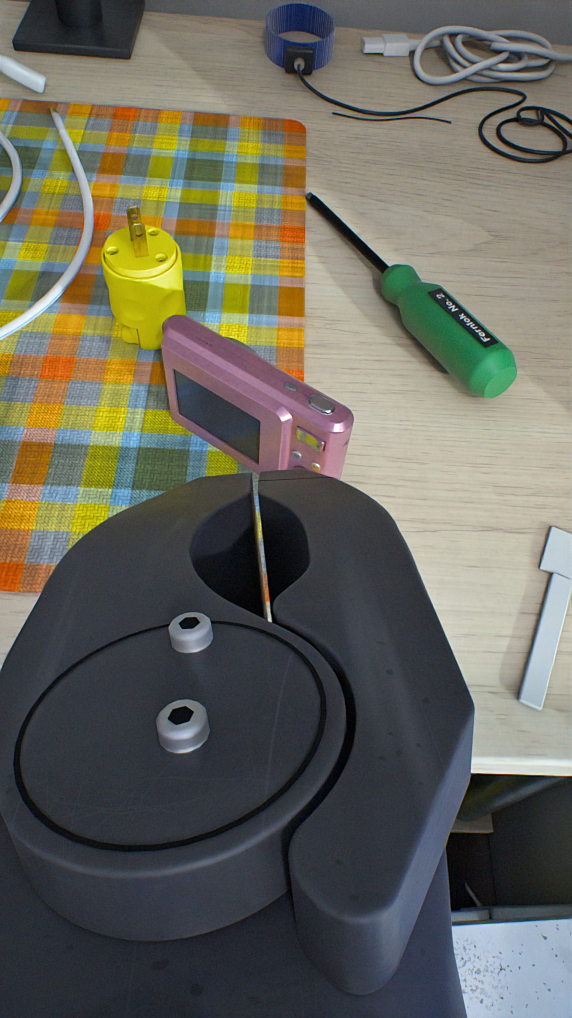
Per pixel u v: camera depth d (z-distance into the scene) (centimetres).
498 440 34.6
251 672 8.7
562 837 71.1
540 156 48.5
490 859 91.3
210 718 8.0
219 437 31.7
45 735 8.0
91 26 52.6
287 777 7.2
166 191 43.3
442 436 34.5
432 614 9.5
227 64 52.4
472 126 50.0
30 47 51.1
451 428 34.8
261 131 47.5
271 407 27.3
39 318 36.7
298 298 38.8
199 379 28.9
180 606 10.2
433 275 41.0
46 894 7.0
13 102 47.5
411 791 6.9
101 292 38.1
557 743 26.7
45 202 41.9
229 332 37.1
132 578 11.0
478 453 34.0
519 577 30.5
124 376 34.9
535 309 39.9
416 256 41.8
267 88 50.9
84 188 42.0
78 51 51.3
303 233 41.9
